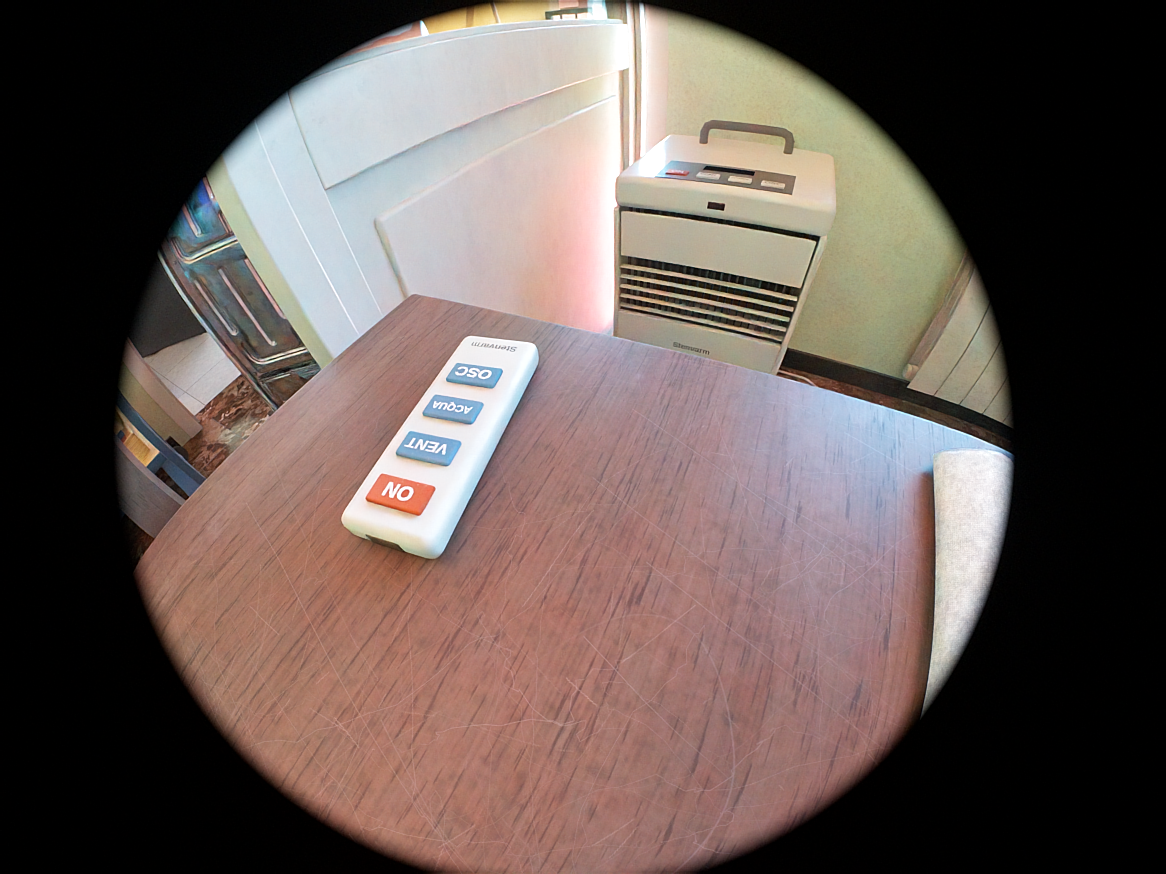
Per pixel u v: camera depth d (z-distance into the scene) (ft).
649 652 0.397
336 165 1.047
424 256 1.526
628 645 0.404
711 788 0.315
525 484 0.542
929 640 0.361
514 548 0.485
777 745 0.329
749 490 0.503
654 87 2.761
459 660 0.409
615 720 0.361
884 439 0.530
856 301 3.266
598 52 2.059
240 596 0.470
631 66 2.494
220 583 0.483
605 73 2.221
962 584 0.354
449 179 1.501
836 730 0.328
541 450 0.577
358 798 0.326
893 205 2.558
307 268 1.046
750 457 0.535
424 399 0.597
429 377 0.705
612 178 2.887
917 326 3.119
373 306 1.357
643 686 0.378
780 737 0.333
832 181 1.889
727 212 1.932
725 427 0.571
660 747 0.342
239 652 0.423
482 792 0.330
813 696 0.351
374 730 0.368
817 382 3.914
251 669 0.410
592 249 2.965
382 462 0.527
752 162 2.096
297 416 0.677
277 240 0.940
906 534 0.440
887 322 3.247
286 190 0.947
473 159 1.606
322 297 1.120
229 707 0.379
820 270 3.237
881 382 3.651
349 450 0.613
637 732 0.353
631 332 2.825
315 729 0.369
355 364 0.753
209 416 4.544
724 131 2.792
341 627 0.439
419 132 1.259
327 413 0.673
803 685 0.359
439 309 0.846
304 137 0.926
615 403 0.622
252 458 0.624
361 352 0.777
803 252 1.899
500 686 0.389
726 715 0.353
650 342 2.813
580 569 0.460
